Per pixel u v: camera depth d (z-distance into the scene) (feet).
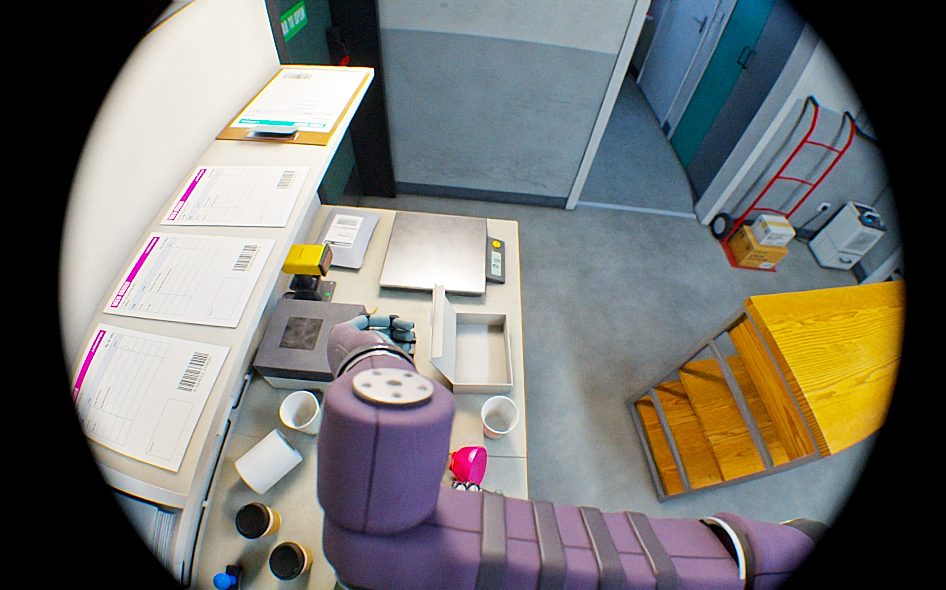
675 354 6.764
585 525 0.750
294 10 4.219
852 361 3.153
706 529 0.779
